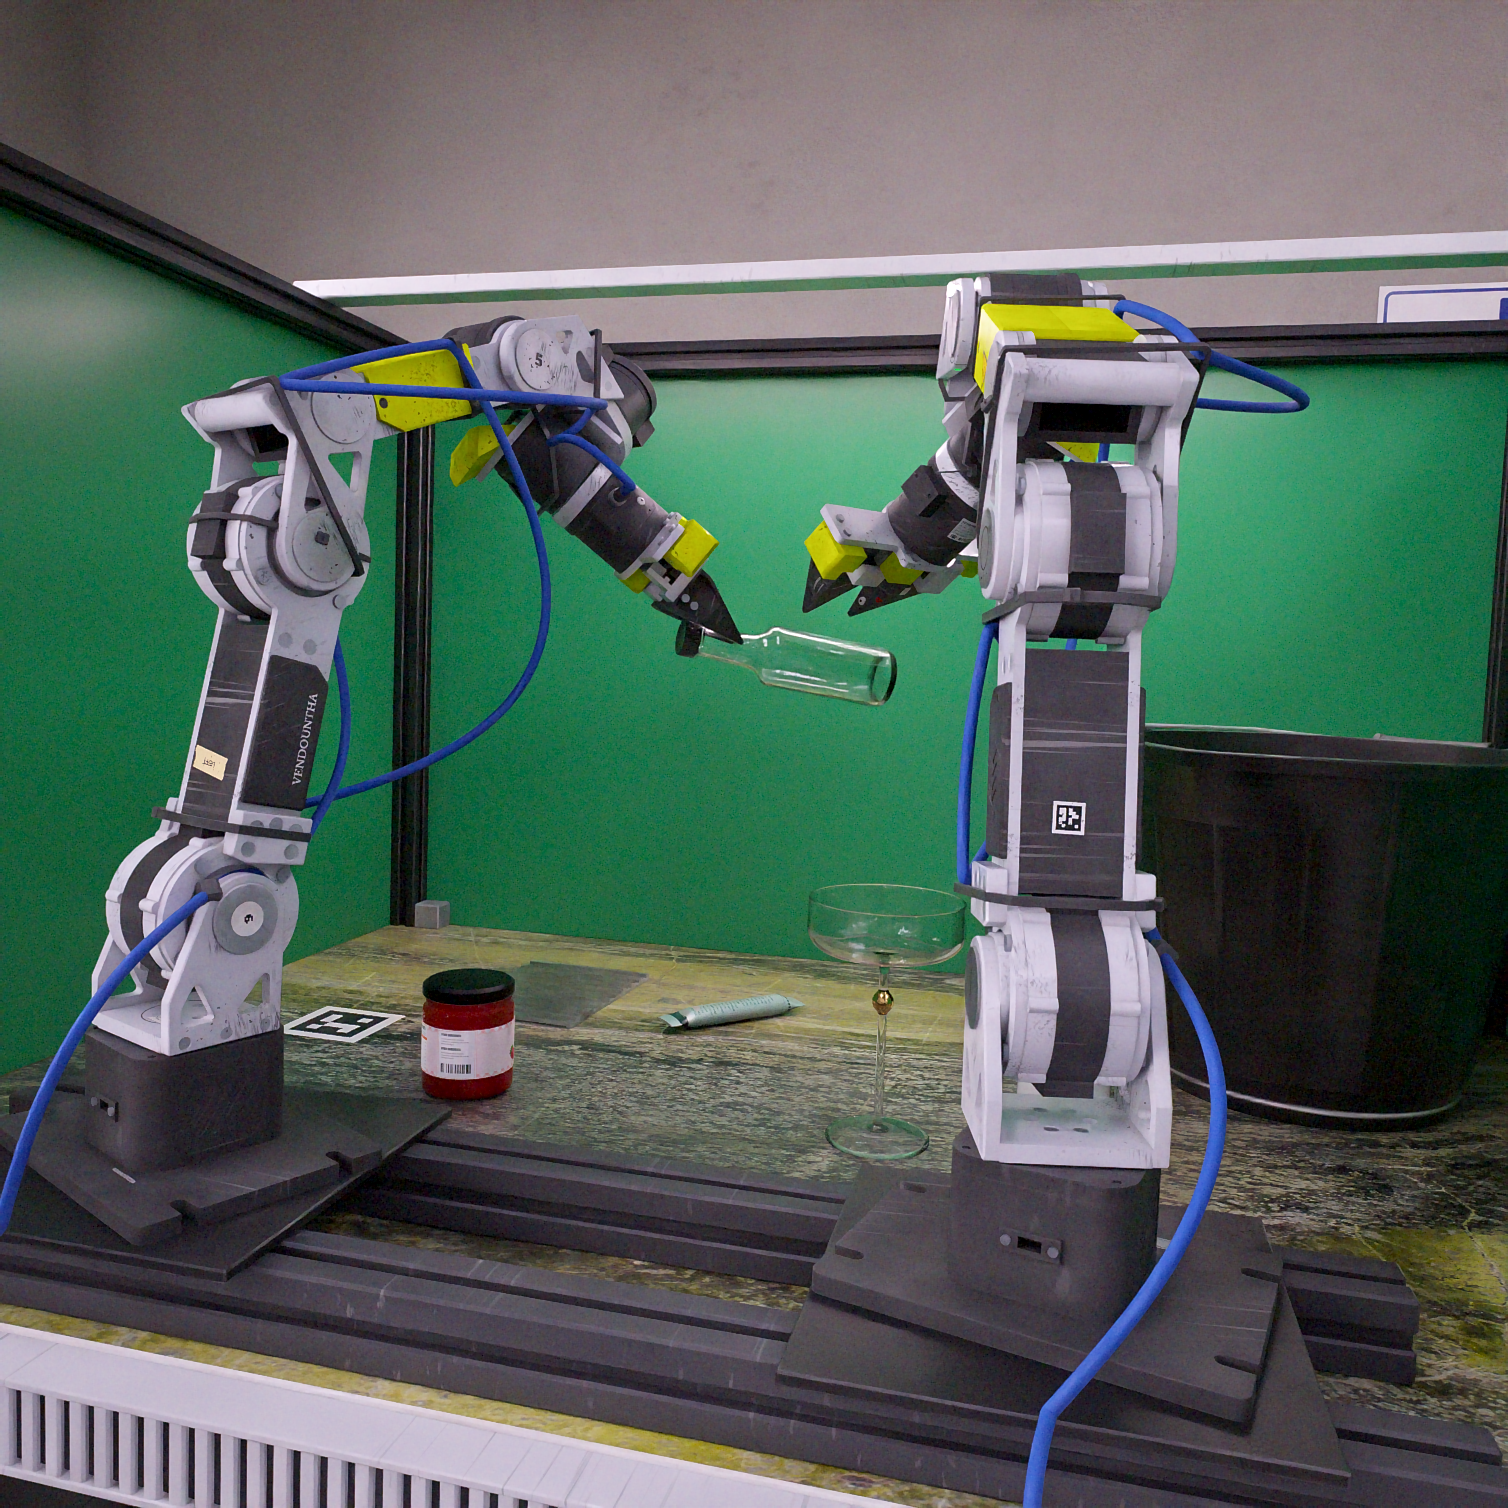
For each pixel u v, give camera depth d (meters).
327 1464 0.502
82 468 0.927
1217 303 1.744
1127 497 0.524
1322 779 0.824
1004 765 0.547
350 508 0.668
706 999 1.142
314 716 0.668
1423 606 1.142
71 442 0.916
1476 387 1.121
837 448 1.265
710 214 1.924
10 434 0.863
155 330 0.993
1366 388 1.143
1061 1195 0.507
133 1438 0.522
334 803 1.273
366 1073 0.916
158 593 1.011
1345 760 0.804
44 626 0.900
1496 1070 1.019
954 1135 0.838
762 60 1.889
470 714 1.383
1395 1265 0.592
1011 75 1.797
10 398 0.862
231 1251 0.553
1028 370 0.515
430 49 2.027
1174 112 1.744
